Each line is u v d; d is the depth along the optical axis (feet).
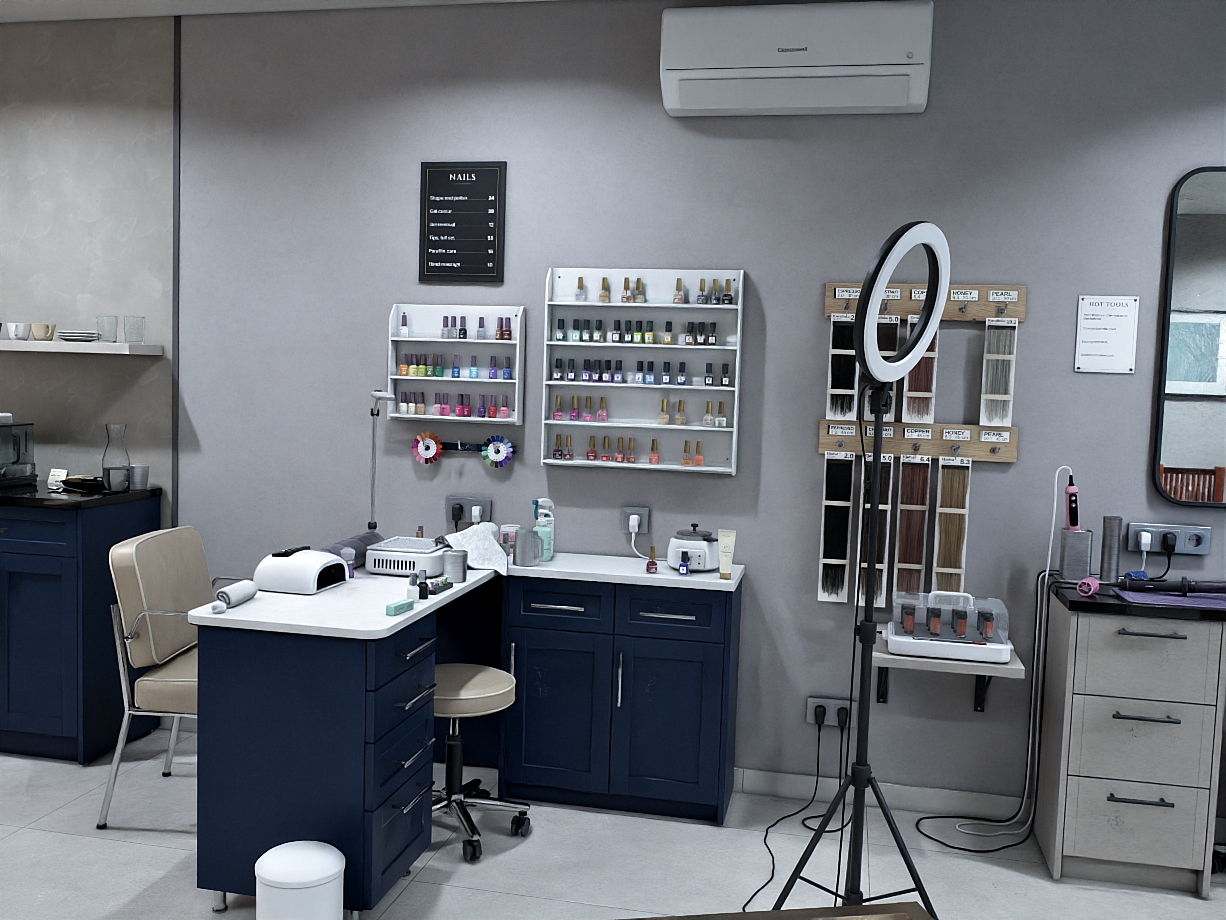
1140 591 10.461
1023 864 10.626
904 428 11.582
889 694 11.865
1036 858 10.769
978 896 9.937
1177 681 9.906
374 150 12.667
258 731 8.917
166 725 13.675
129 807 11.285
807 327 11.792
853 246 11.639
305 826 8.885
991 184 11.316
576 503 12.445
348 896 8.847
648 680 11.319
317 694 8.786
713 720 11.183
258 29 12.865
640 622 11.283
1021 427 11.410
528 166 12.306
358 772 8.757
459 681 10.551
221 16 12.951
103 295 13.511
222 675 8.951
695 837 11.016
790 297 11.808
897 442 11.613
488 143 12.384
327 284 12.893
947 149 11.382
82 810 11.170
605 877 10.084
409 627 9.330
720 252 11.930
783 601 12.035
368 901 8.817
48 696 12.358
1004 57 11.210
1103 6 10.988
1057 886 10.180
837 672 11.964
